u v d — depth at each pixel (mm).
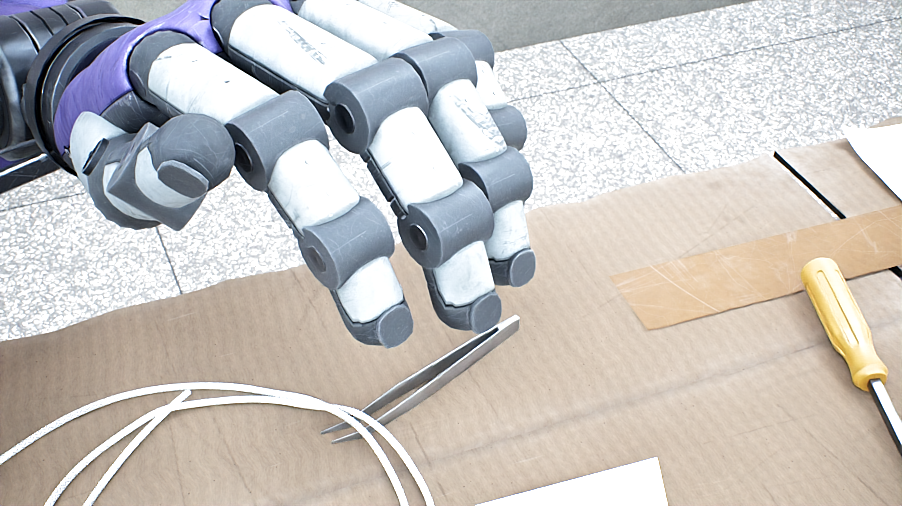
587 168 2427
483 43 519
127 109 495
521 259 477
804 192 744
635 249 696
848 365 618
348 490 559
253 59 479
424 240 440
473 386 611
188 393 599
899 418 587
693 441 586
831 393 613
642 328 645
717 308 658
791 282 676
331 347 629
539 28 2767
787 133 2540
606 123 2552
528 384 612
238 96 441
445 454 577
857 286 677
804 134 2539
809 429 593
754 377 620
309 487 560
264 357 623
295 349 628
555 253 691
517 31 2747
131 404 596
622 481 529
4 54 671
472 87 477
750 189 744
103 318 644
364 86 438
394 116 440
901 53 2802
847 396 611
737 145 2502
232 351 625
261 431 585
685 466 574
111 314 646
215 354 623
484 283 450
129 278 2142
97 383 606
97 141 510
